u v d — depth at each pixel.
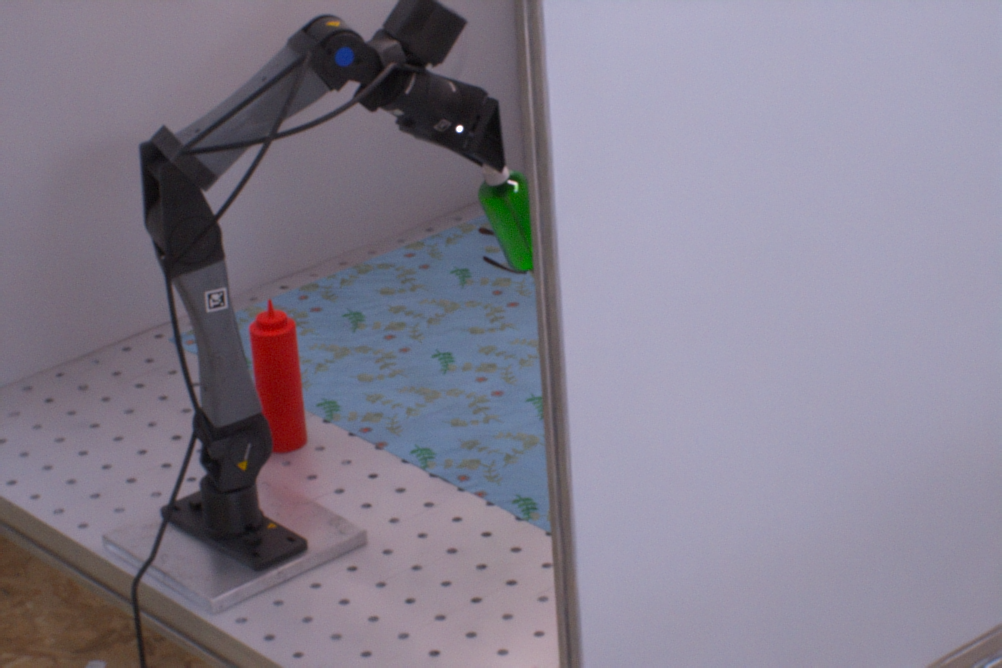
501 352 3.807
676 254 2.648
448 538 3.380
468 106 3.288
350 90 4.046
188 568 3.319
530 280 4.000
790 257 2.750
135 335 3.925
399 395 3.714
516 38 4.217
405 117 3.266
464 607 3.240
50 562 3.523
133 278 3.895
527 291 3.971
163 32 3.815
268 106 3.178
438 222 4.202
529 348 3.813
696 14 2.578
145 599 3.345
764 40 2.644
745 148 2.668
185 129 3.203
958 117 2.853
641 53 2.548
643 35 2.543
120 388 3.783
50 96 3.729
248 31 3.904
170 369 3.824
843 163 2.762
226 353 3.265
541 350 2.616
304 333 3.895
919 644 3.054
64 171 3.775
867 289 2.837
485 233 4.115
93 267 3.848
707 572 2.801
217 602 3.258
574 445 2.632
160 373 3.816
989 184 2.914
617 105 2.546
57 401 3.761
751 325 2.742
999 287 2.972
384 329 3.891
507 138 4.263
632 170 2.581
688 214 2.643
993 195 2.923
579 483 2.650
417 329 3.885
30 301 3.798
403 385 3.739
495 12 4.179
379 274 4.051
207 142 3.167
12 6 3.655
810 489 2.866
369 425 3.645
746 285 2.721
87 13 3.730
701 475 2.755
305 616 3.244
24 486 3.559
